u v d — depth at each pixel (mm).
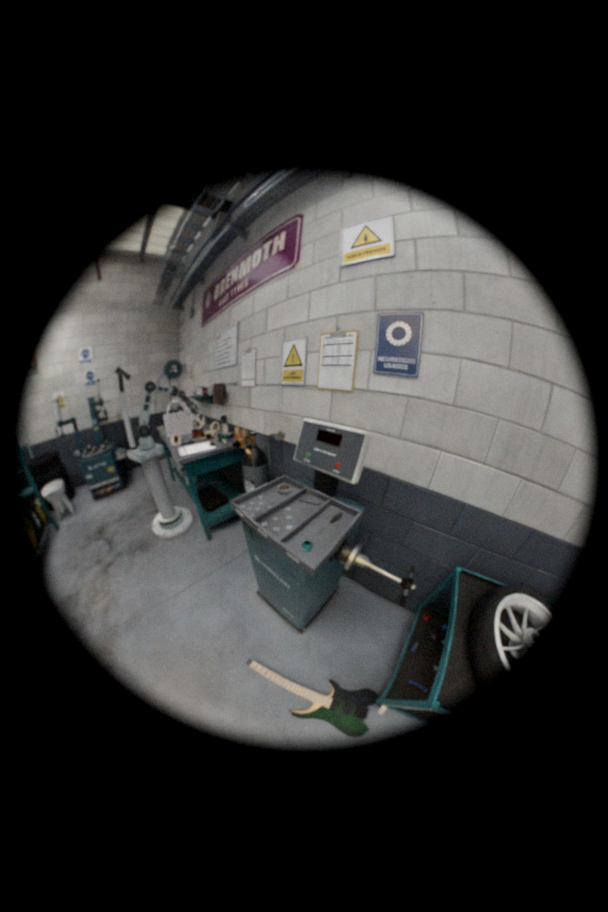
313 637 793
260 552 692
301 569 515
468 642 305
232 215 814
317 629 845
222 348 1470
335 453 709
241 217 622
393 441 762
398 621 848
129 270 1143
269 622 869
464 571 602
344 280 625
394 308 556
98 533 1104
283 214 585
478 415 489
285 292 853
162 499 1365
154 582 923
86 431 1656
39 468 814
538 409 312
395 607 953
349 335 723
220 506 1643
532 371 291
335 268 619
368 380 755
